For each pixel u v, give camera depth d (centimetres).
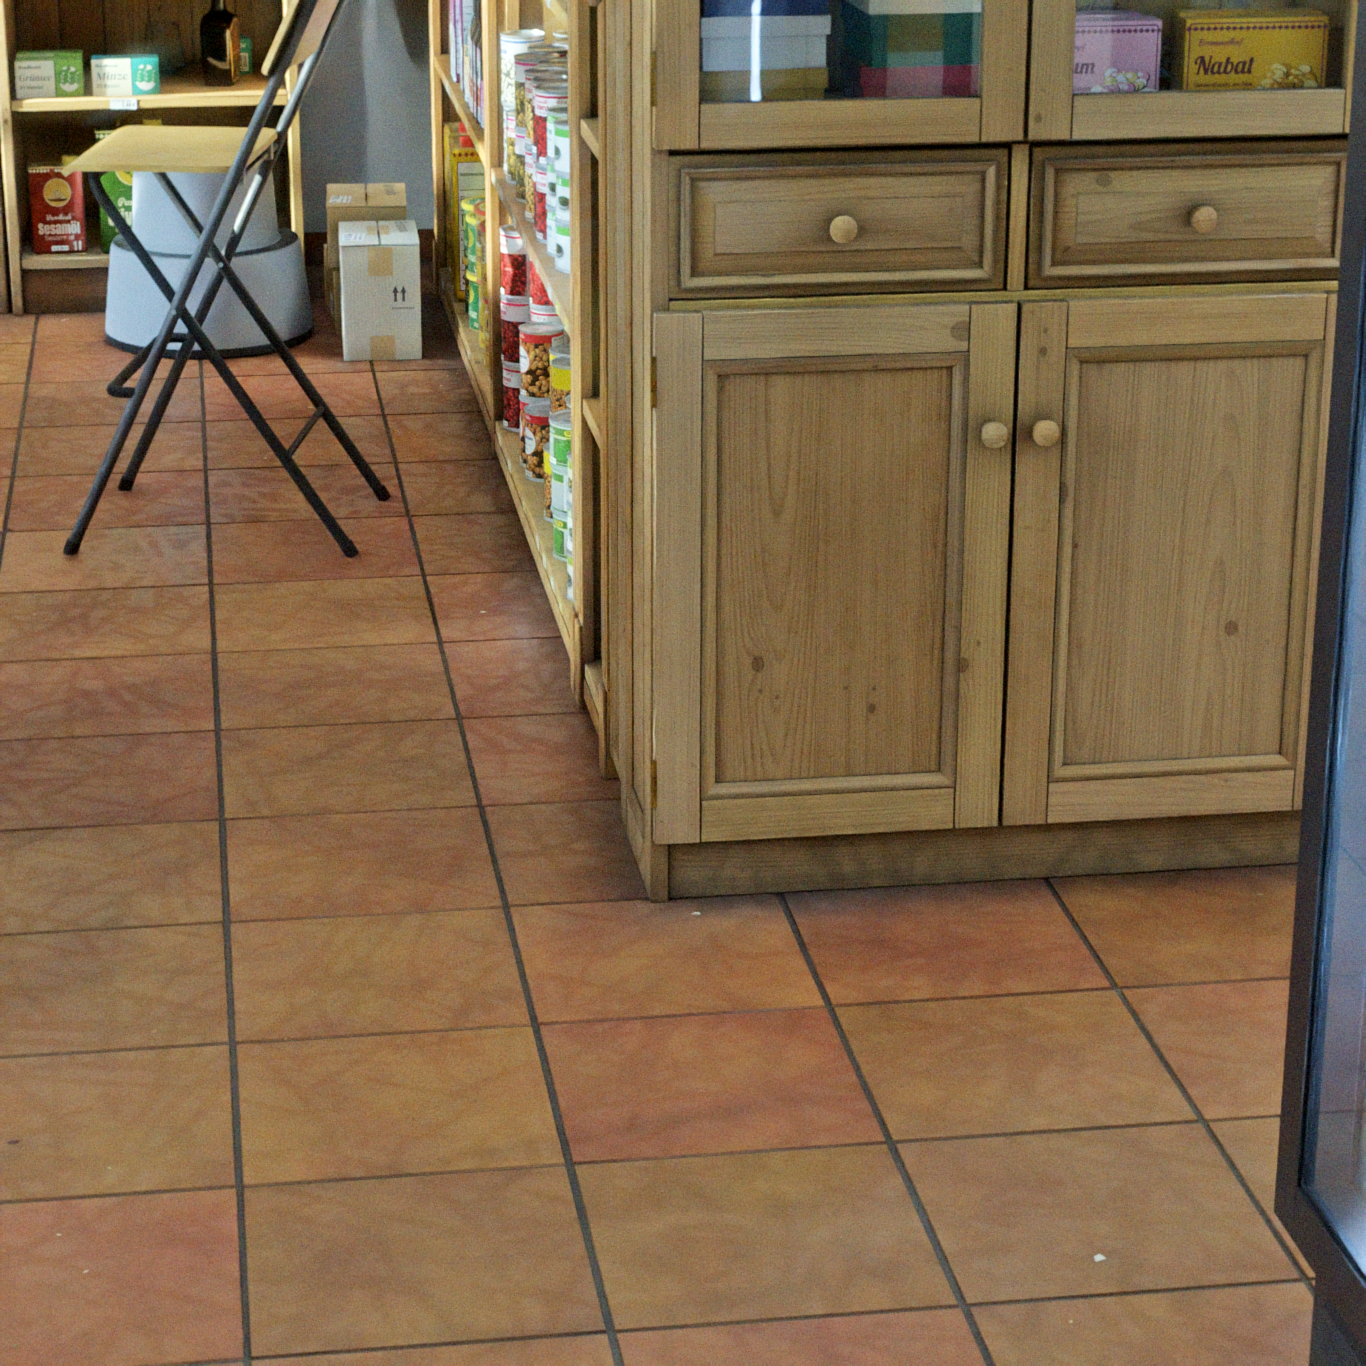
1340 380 251.0
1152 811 402.3
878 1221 324.5
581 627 459.1
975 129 370.9
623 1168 334.8
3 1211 325.9
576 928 391.6
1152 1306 309.2
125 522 548.9
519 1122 344.3
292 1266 315.8
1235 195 379.4
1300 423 389.1
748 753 392.6
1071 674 395.4
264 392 630.6
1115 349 381.9
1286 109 375.5
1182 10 383.7
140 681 474.1
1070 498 387.4
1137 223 378.7
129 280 656.0
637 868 409.0
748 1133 342.1
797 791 394.3
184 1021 367.1
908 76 376.4
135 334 657.1
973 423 382.4
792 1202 328.1
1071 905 398.5
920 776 396.4
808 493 382.9
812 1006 371.5
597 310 446.0
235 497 563.1
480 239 626.2
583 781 437.1
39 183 684.8
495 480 573.5
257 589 514.9
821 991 375.7
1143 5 385.1
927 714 394.4
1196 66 379.0
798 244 373.6
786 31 372.3
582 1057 358.8
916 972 380.0
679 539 381.7
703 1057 358.9
